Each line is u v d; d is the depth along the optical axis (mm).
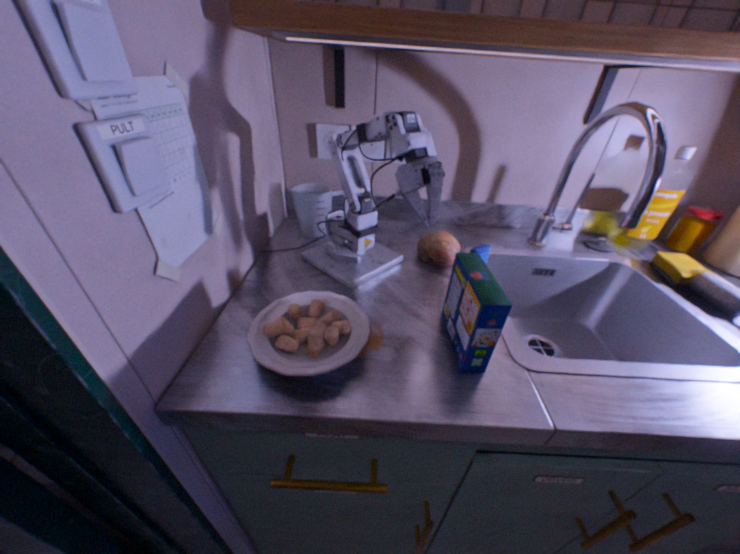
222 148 499
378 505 566
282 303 492
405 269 660
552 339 787
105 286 296
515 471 473
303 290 576
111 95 280
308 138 771
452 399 398
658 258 707
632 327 706
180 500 432
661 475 472
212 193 477
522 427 371
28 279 229
